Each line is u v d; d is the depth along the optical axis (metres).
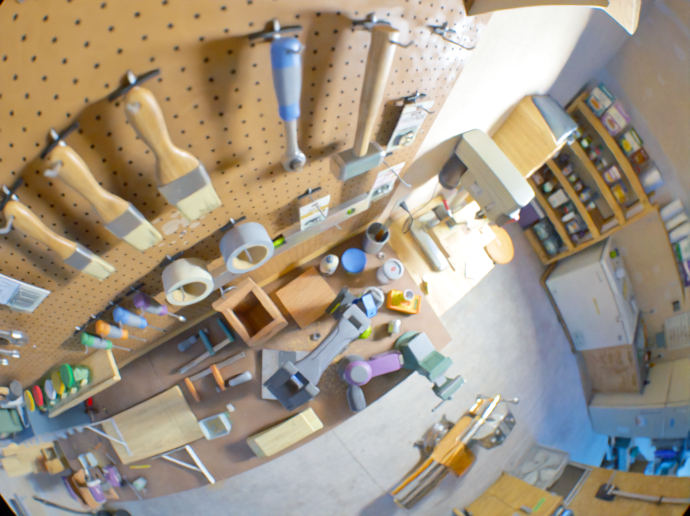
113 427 0.530
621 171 1.272
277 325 0.719
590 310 1.668
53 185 0.118
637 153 0.968
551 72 0.624
